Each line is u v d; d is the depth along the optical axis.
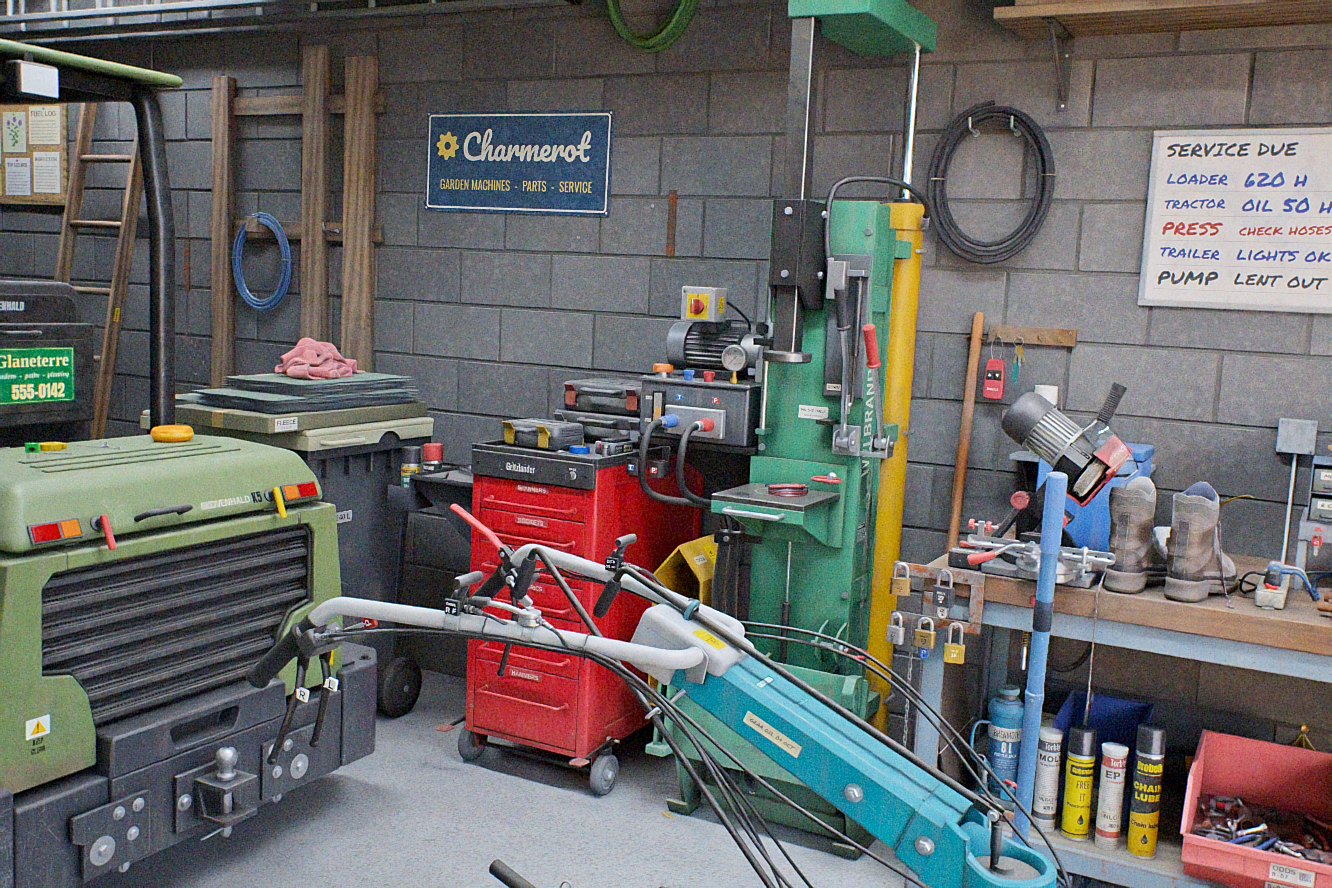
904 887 3.261
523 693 3.828
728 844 3.513
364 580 4.175
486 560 3.851
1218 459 3.526
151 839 2.878
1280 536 3.470
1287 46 3.370
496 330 4.634
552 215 4.480
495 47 4.532
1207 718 3.597
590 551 3.672
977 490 3.849
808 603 3.543
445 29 4.628
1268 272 3.421
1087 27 3.476
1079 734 3.098
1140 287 3.571
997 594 3.078
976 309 3.805
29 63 3.044
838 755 1.821
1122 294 3.607
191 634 3.022
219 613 3.065
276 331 5.144
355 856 3.338
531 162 4.496
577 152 4.404
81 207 5.624
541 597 3.767
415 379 4.830
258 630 3.206
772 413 3.546
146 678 2.897
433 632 1.914
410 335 4.823
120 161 5.331
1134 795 3.045
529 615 1.882
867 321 3.385
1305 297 3.385
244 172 5.151
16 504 2.607
